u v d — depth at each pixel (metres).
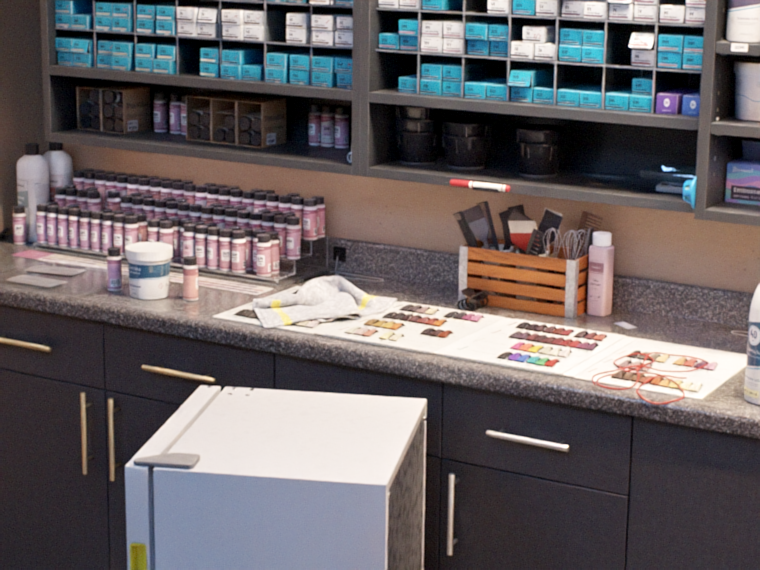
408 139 3.680
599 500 3.142
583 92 3.404
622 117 3.338
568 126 3.663
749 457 2.972
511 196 3.779
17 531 3.948
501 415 3.214
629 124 3.589
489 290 3.673
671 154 3.555
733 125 3.172
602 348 3.335
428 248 3.916
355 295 3.631
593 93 3.393
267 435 2.973
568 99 3.429
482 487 3.268
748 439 2.966
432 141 3.686
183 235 3.963
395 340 3.361
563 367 3.198
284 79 3.759
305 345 3.380
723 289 3.560
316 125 3.956
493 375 3.173
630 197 3.363
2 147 4.298
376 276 3.948
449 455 3.292
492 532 3.276
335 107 3.958
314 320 3.527
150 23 3.925
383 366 3.294
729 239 3.537
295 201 3.957
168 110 4.211
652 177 3.586
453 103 3.525
